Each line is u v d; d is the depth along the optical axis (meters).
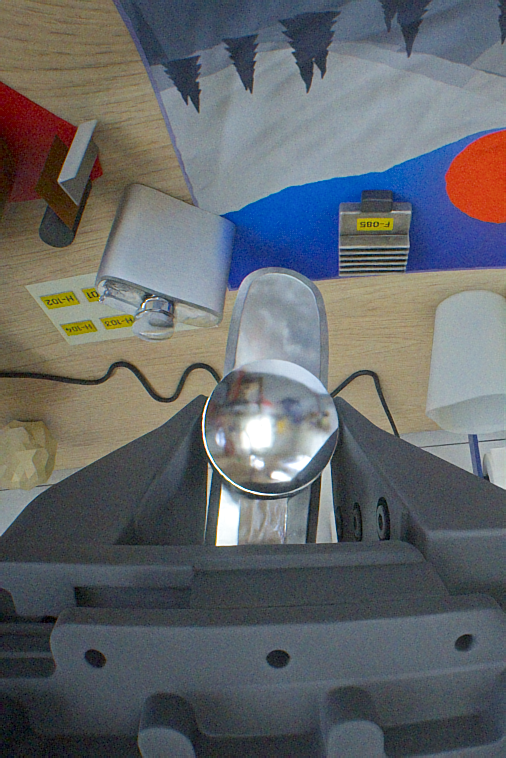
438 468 0.100
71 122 0.243
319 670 0.055
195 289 0.329
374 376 0.631
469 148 0.351
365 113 0.306
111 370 0.501
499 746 0.061
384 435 0.114
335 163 0.341
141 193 0.304
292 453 0.115
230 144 0.301
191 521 0.105
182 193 0.328
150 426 0.651
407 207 0.388
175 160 0.299
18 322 0.389
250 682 0.053
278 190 0.352
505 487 0.637
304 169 0.340
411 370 0.643
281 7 0.219
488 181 0.384
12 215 0.287
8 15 0.197
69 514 0.062
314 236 0.406
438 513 0.082
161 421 0.645
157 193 0.315
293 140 0.313
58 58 0.212
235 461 0.109
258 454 0.111
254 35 0.231
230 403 0.111
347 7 0.230
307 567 0.066
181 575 0.058
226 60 0.240
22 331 0.403
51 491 0.067
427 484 0.092
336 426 0.121
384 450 0.105
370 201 0.367
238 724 0.054
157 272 0.307
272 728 0.055
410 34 0.256
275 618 0.053
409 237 0.429
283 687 0.054
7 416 0.531
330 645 0.055
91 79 0.224
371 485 0.099
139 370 0.525
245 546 0.064
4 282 0.340
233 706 0.053
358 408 0.716
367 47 0.259
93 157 0.257
